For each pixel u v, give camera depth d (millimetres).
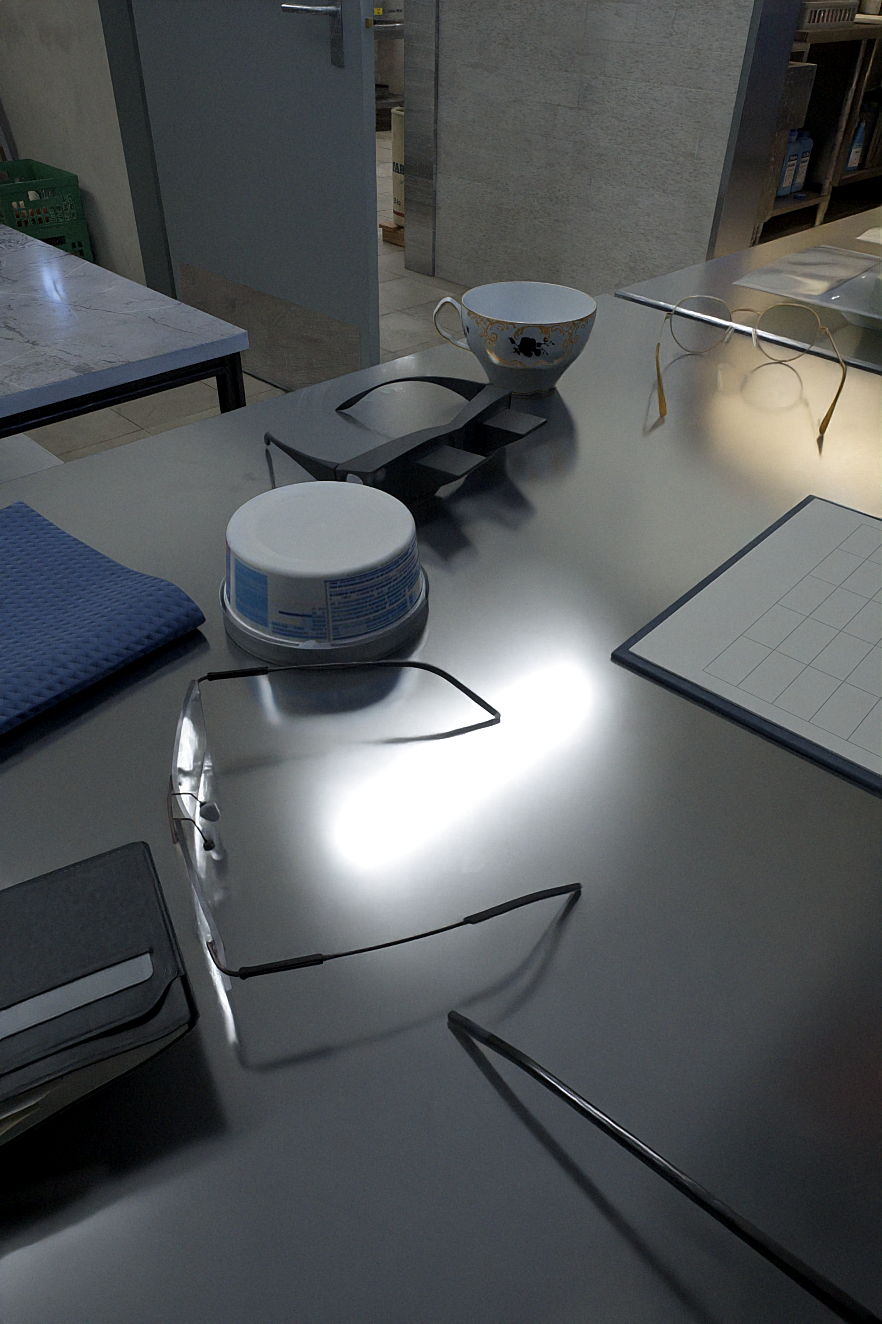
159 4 2578
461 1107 268
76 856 337
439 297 3794
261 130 2513
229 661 429
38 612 438
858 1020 292
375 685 417
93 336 1299
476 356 679
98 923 274
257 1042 282
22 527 496
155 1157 255
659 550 517
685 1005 295
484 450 577
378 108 6795
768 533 529
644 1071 277
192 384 3003
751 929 319
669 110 2969
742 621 457
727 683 418
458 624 456
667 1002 296
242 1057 278
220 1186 249
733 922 321
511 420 571
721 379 723
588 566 502
